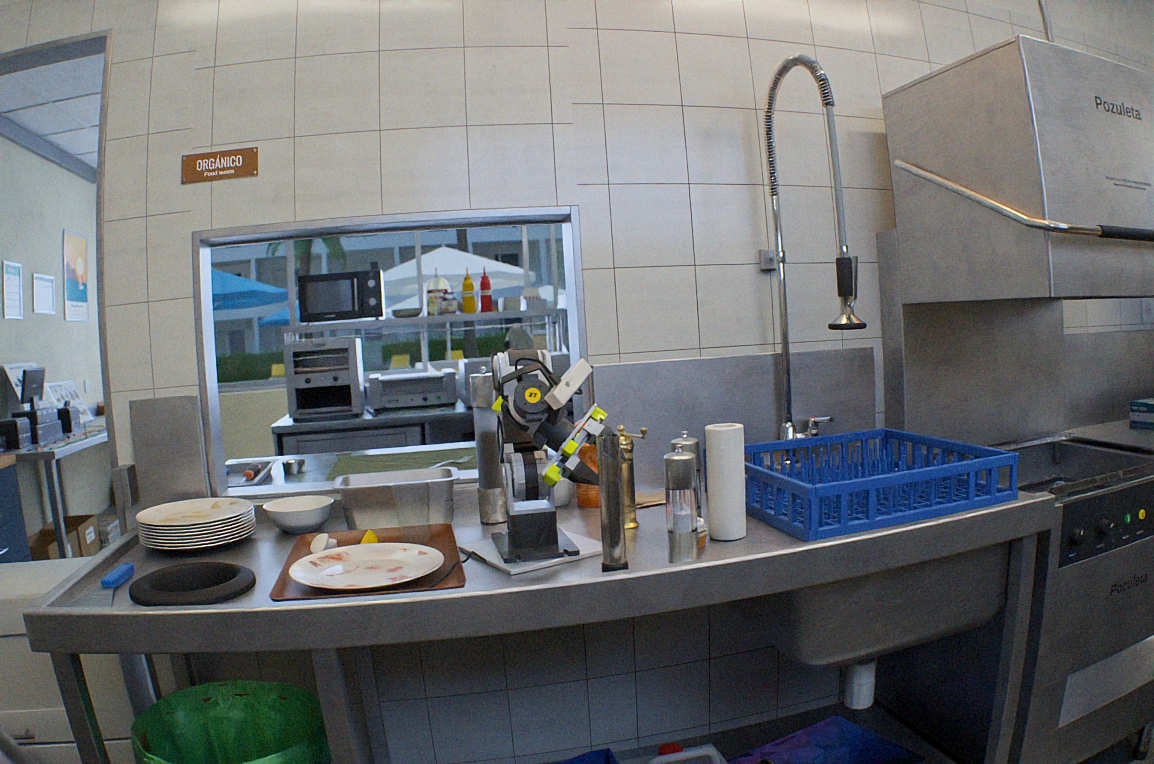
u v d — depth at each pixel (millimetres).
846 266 1563
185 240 1640
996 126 1458
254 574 1248
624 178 1846
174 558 1382
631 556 1326
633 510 1519
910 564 1259
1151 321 2280
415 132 1738
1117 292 1412
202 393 1669
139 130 1595
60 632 970
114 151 1584
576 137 1817
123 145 1588
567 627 1882
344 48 1688
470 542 1476
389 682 1798
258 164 1666
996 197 1499
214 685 1375
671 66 1854
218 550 1447
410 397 4136
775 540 1349
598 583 1140
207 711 1352
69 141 4206
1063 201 1364
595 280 1846
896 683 1981
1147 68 2250
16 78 2961
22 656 1418
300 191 1692
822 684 2050
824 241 1966
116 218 1598
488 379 1593
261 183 1671
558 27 1790
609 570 1219
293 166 1684
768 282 1938
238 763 1350
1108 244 1400
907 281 1873
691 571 1169
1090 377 2166
